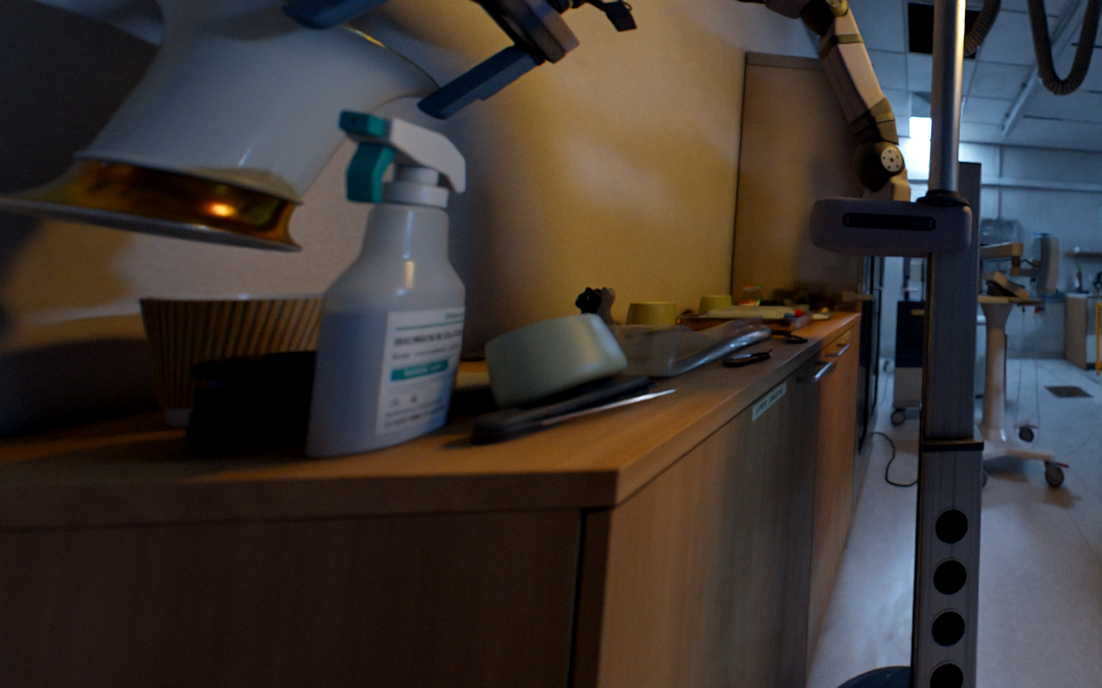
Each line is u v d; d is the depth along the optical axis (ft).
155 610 0.769
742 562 1.597
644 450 0.978
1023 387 11.660
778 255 4.724
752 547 1.694
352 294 0.909
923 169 15.671
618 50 2.815
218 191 0.965
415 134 0.996
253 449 0.919
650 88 3.160
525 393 1.099
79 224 1.029
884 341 15.133
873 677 2.683
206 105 0.960
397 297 0.955
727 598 1.473
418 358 0.993
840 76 2.244
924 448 2.068
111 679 0.755
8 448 0.887
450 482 0.843
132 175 0.889
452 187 1.125
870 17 8.492
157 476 0.795
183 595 0.776
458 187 1.138
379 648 0.812
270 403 0.935
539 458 0.920
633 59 2.963
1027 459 6.967
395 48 1.630
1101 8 5.134
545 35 1.475
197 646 0.774
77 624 0.753
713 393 1.450
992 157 16.067
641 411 1.244
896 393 8.302
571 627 0.861
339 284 0.911
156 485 0.779
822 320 3.849
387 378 0.942
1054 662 3.268
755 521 1.717
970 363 2.176
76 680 0.749
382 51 1.154
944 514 2.069
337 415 0.893
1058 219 16.299
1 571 0.743
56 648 0.747
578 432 1.071
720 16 4.190
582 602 0.866
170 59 0.950
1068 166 16.475
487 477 0.852
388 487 0.828
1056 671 3.193
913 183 15.591
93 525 0.764
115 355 1.082
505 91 2.065
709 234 4.139
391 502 0.827
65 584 0.754
